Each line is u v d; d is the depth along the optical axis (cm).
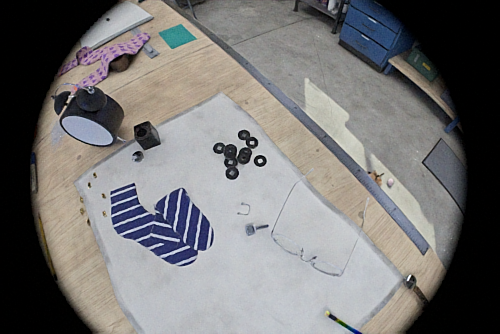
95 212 34.7
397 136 148.2
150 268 30.7
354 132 149.8
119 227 33.2
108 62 48.0
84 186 36.8
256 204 34.9
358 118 155.6
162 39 57.6
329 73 178.3
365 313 27.3
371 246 31.5
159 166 38.5
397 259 30.6
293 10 232.2
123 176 37.7
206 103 44.9
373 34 157.2
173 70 50.6
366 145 144.8
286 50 193.4
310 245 32.0
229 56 52.4
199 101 45.5
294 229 33.1
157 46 56.0
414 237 31.8
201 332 27.0
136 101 46.2
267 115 43.4
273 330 27.0
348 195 35.5
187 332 26.9
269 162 38.4
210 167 38.2
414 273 29.4
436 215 121.0
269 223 33.6
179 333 26.8
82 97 28.9
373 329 26.3
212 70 50.0
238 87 47.2
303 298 28.8
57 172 38.6
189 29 59.5
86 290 29.0
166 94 46.8
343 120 154.7
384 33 147.6
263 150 39.5
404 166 137.1
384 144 145.1
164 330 26.9
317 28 213.3
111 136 36.4
